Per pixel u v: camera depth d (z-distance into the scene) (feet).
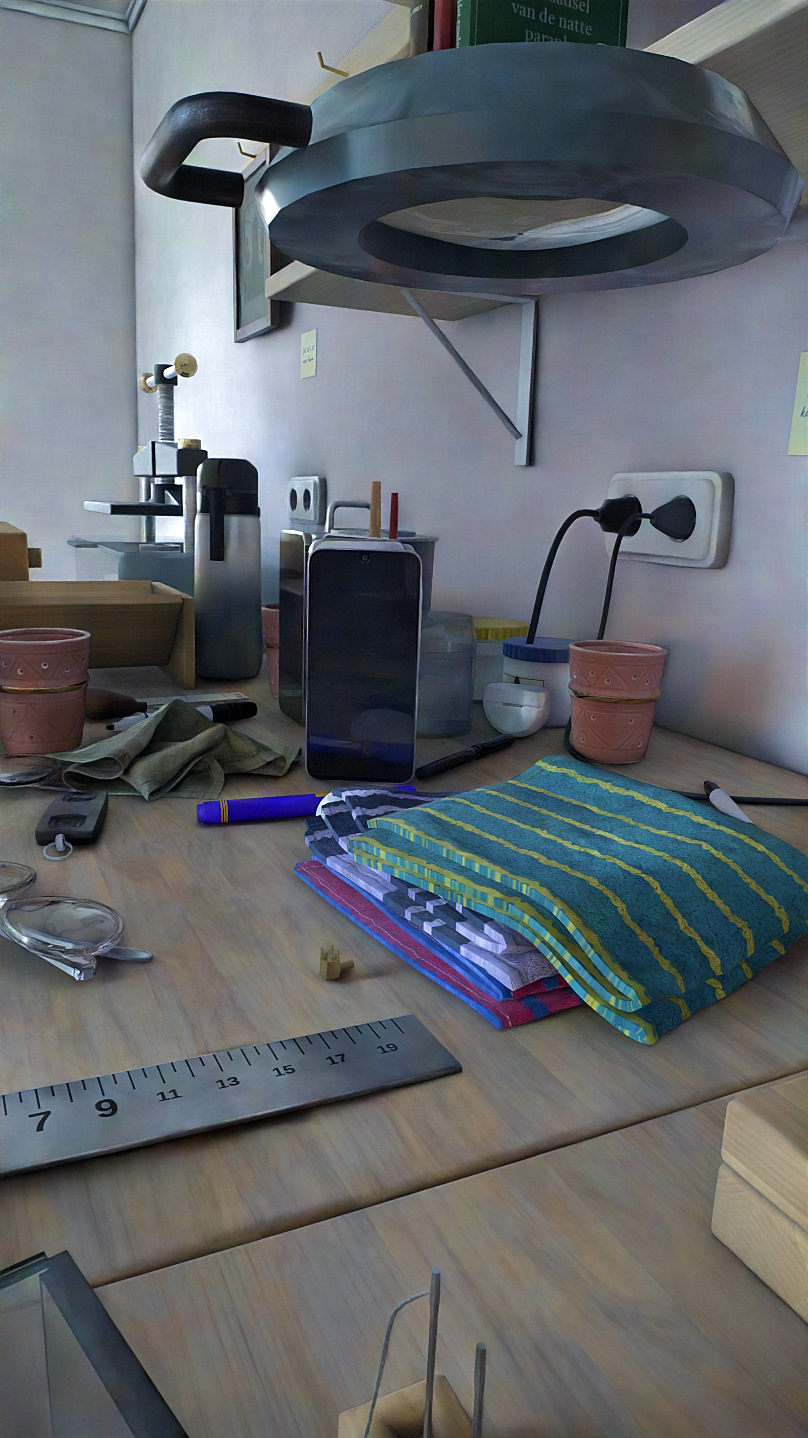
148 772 2.077
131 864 1.708
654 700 2.446
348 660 2.182
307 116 0.768
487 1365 0.733
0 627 2.989
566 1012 1.259
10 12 8.876
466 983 1.295
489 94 0.731
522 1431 0.679
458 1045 1.175
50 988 1.273
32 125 9.164
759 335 2.496
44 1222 0.862
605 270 1.116
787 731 2.504
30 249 9.393
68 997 1.252
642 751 2.491
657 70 0.755
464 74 0.748
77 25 9.136
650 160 0.747
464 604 4.023
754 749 2.613
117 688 3.212
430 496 4.235
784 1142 0.788
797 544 2.433
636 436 2.967
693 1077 1.122
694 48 1.532
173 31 7.844
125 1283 0.798
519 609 3.641
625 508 2.871
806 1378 0.726
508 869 1.390
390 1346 0.747
